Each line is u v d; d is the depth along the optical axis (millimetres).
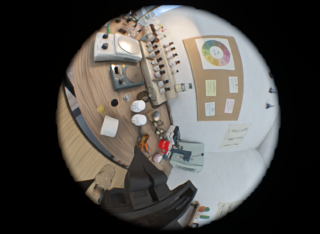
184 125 700
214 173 434
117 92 179
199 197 234
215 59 223
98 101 112
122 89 198
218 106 409
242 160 303
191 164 486
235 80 221
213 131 563
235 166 323
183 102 559
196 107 527
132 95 250
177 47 283
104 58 69
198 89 425
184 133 770
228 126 441
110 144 148
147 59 247
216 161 570
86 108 73
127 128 229
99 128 118
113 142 161
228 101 338
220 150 643
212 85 352
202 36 135
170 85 392
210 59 243
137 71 226
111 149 147
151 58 257
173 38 230
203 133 639
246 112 265
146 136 296
